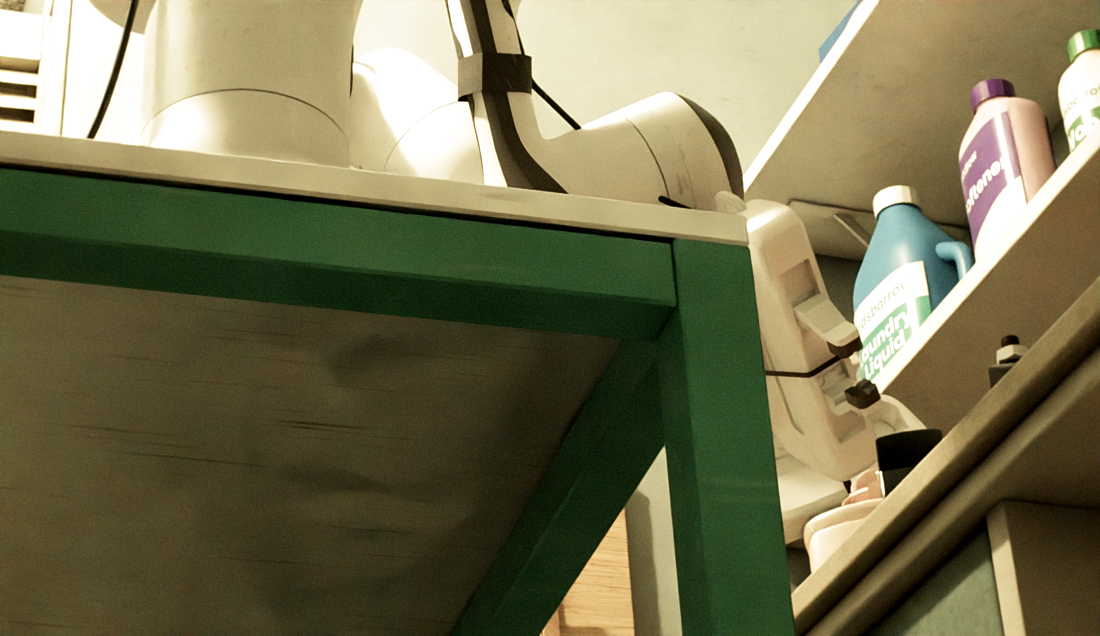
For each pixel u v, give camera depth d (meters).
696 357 0.940
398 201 0.940
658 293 0.954
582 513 1.112
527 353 1.046
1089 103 1.892
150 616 1.267
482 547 1.214
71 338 1.014
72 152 0.908
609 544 2.177
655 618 2.170
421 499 1.163
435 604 1.272
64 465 1.113
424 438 1.109
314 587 1.245
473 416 1.093
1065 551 1.103
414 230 0.936
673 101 1.612
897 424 1.815
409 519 1.181
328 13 1.174
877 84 2.216
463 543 1.208
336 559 1.217
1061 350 1.024
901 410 1.821
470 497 1.164
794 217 1.463
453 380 1.063
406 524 1.186
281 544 1.198
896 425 1.814
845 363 1.506
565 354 1.049
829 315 1.464
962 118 2.271
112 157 0.912
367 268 0.920
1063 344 1.023
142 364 1.036
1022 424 1.070
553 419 1.100
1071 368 1.034
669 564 2.207
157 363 1.036
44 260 0.899
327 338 1.025
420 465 1.132
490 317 0.954
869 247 2.261
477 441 1.114
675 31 2.582
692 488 0.914
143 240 0.898
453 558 1.223
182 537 1.186
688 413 0.929
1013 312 1.898
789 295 1.482
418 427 1.099
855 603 1.214
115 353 1.027
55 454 1.103
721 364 0.941
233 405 1.072
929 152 2.318
